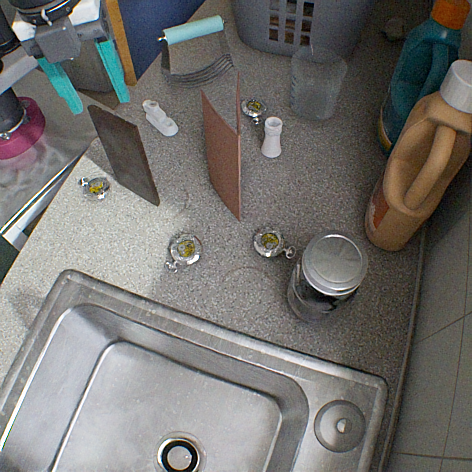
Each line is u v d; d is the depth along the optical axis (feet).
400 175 1.543
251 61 2.552
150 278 1.767
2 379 1.511
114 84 1.284
